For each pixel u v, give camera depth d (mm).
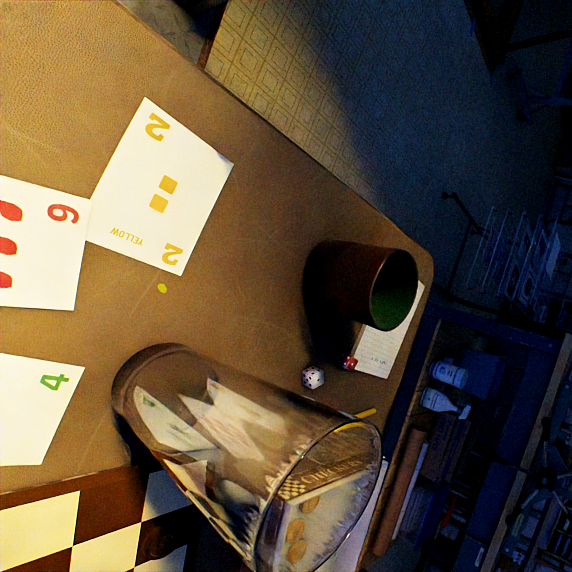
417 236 1842
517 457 1606
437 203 1919
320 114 1080
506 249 1944
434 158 1752
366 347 444
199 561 302
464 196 2185
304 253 318
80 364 186
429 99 1557
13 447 167
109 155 171
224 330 267
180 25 559
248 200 253
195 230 224
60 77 144
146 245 200
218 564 324
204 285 242
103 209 176
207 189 223
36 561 186
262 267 282
